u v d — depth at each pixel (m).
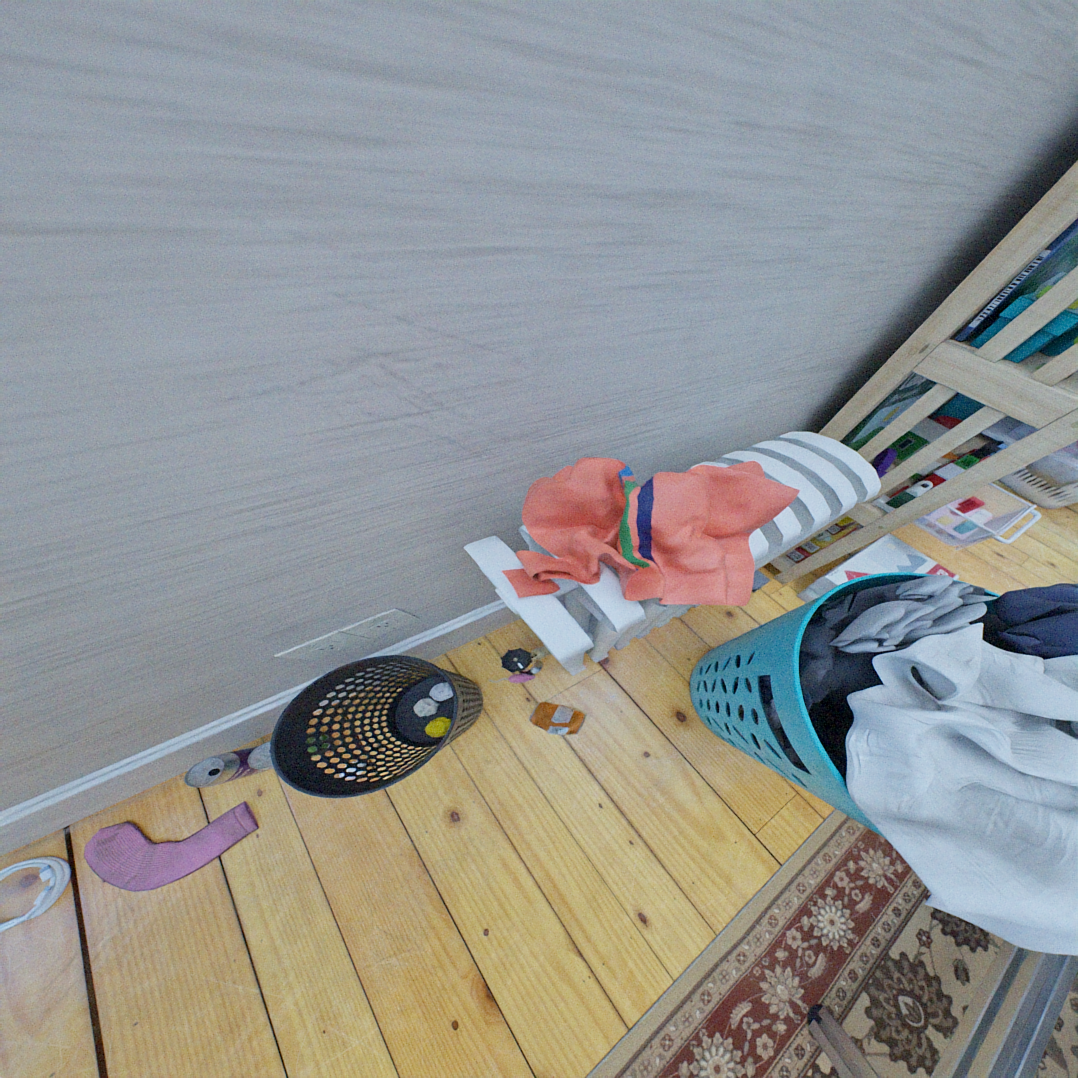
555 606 0.278
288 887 0.562
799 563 0.923
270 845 0.587
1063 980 0.458
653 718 0.778
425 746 0.672
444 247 0.180
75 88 0.105
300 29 0.114
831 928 0.611
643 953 0.568
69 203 0.120
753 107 0.194
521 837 0.633
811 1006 0.553
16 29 0.095
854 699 0.317
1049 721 0.326
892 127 0.245
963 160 0.305
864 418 0.606
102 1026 0.468
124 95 0.109
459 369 0.241
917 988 0.581
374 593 0.443
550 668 0.813
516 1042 0.502
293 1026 0.487
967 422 0.491
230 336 0.169
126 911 0.527
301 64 0.119
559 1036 0.510
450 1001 0.516
